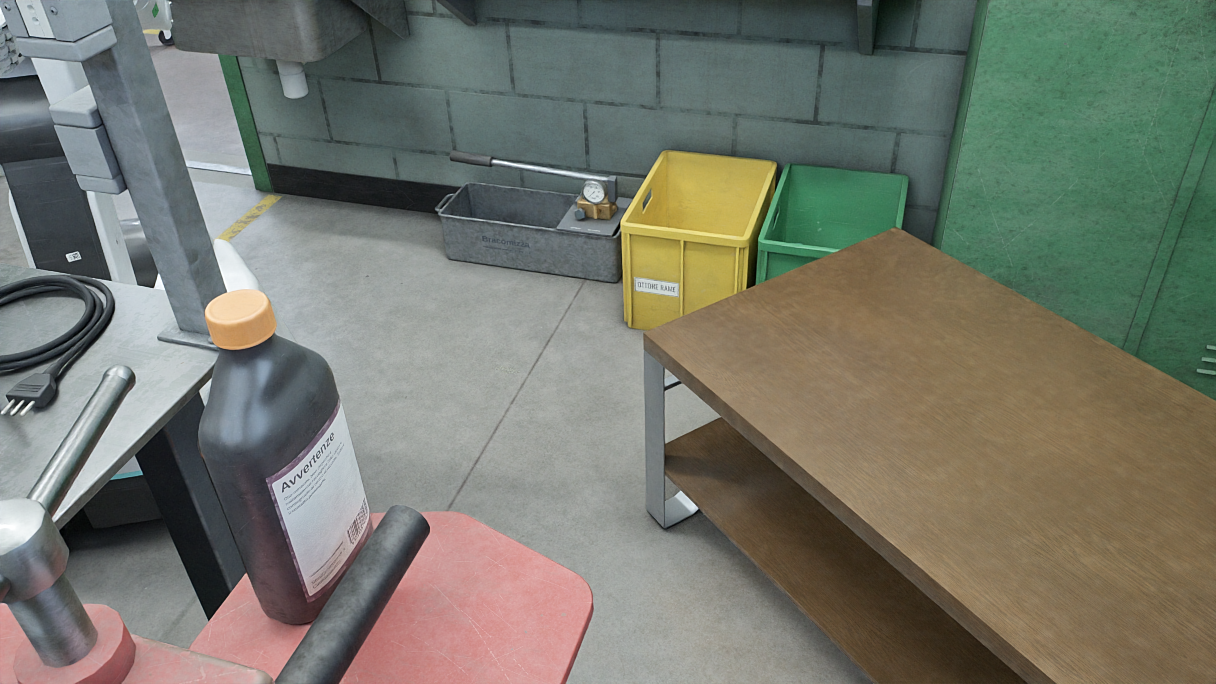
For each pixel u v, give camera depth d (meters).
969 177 1.887
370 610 0.617
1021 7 1.684
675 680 1.621
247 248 2.802
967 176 1.887
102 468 0.828
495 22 2.507
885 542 1.280
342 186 2.973
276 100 2.864
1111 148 1.775
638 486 1.984
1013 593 1.198
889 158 2.399
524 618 0.688
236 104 2.911
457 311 2.508
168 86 3.821
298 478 0.625
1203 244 1.826
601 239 2.513
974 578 1.219
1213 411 1.449
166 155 0.872
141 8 1.373
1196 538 1.257
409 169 2.864
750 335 1.641
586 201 2.545
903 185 2.338
